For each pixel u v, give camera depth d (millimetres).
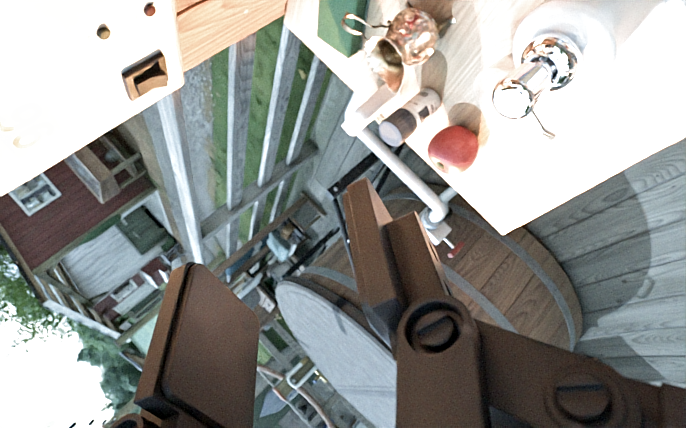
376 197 103
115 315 11595
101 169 6524
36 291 6834
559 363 60
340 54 719
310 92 1989
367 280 78
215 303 114
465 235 1856
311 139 2749
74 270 9903
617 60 299
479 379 59
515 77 279
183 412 90
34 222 7077
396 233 95
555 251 1884
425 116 613
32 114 406
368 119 635
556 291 1838
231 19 659
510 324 1710
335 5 611
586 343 2128
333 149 2638
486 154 636
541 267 1831
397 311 74
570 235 1767
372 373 1846
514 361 64
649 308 1713
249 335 122
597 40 286
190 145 4661
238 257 3042
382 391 1908
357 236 88
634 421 52
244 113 1643
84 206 7359
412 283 83
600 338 2031
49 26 352
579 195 1612
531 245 1859
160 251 10515
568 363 60
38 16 341
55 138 453
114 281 10029
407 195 2145
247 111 1649
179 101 1205
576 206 1654
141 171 7234
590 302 1928
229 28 673
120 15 395
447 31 549
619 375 56
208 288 114
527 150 580
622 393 54
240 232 5576
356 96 1279
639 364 1958
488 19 500
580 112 493
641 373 1988
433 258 89
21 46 349
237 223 2795
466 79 576
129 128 6222
